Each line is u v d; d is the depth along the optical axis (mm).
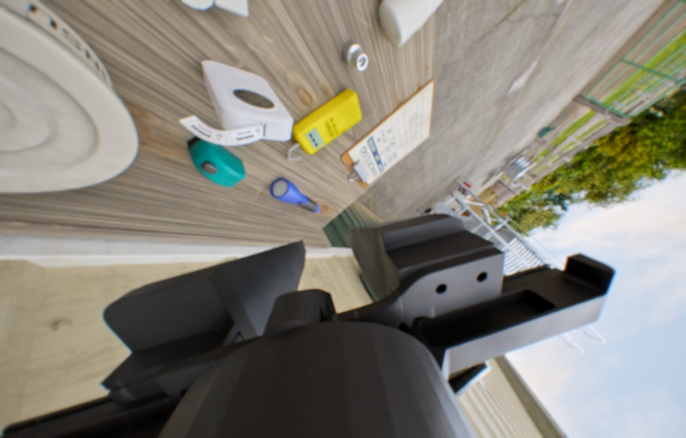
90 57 159
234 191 392
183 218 311
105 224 225
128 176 271
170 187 315
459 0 1163
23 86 123
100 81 136
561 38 2192
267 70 262
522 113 3591
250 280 64
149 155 265
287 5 223
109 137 159
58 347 181
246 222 430
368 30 292
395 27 263
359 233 84
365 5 265
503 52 1807
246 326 58
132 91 210
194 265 331
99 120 149
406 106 468
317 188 543
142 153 258
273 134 211
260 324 65
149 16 179
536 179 7784
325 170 499
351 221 1547
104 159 168
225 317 52
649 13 3102
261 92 224
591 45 2833
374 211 3378
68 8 156
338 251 856
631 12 2685
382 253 59
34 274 192
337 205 693
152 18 181
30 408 154
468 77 1815
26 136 137
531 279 58
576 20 2065
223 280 52
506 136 4267
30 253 190
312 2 233
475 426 838
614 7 2301
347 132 435
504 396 1948
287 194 412
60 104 136
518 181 8278
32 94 127
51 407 161
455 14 1223
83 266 227
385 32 293
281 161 397
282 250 91
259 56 246
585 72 3727
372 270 80
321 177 513
